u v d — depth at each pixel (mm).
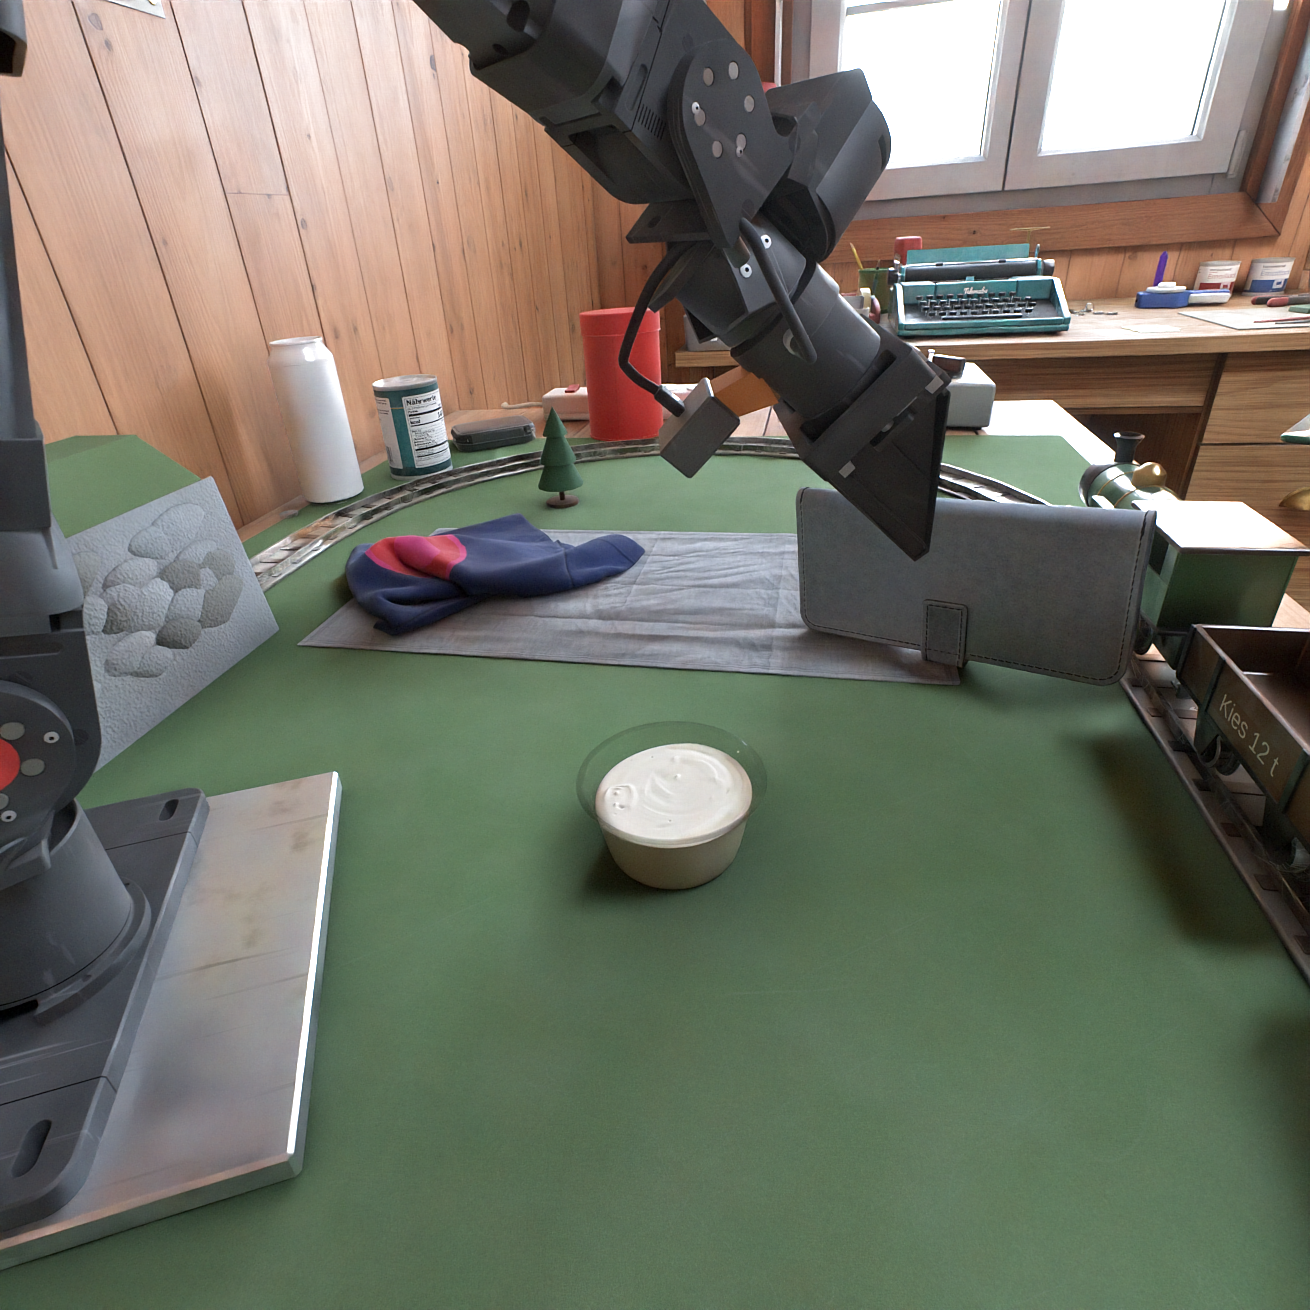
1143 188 1701
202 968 286
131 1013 262
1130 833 330
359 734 440
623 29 270
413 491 825
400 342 1097
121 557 448
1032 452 836
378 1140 238
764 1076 248
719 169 306
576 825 361
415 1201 222
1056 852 324
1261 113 1598
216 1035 261
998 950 283
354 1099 250
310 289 897
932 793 362
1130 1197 211
